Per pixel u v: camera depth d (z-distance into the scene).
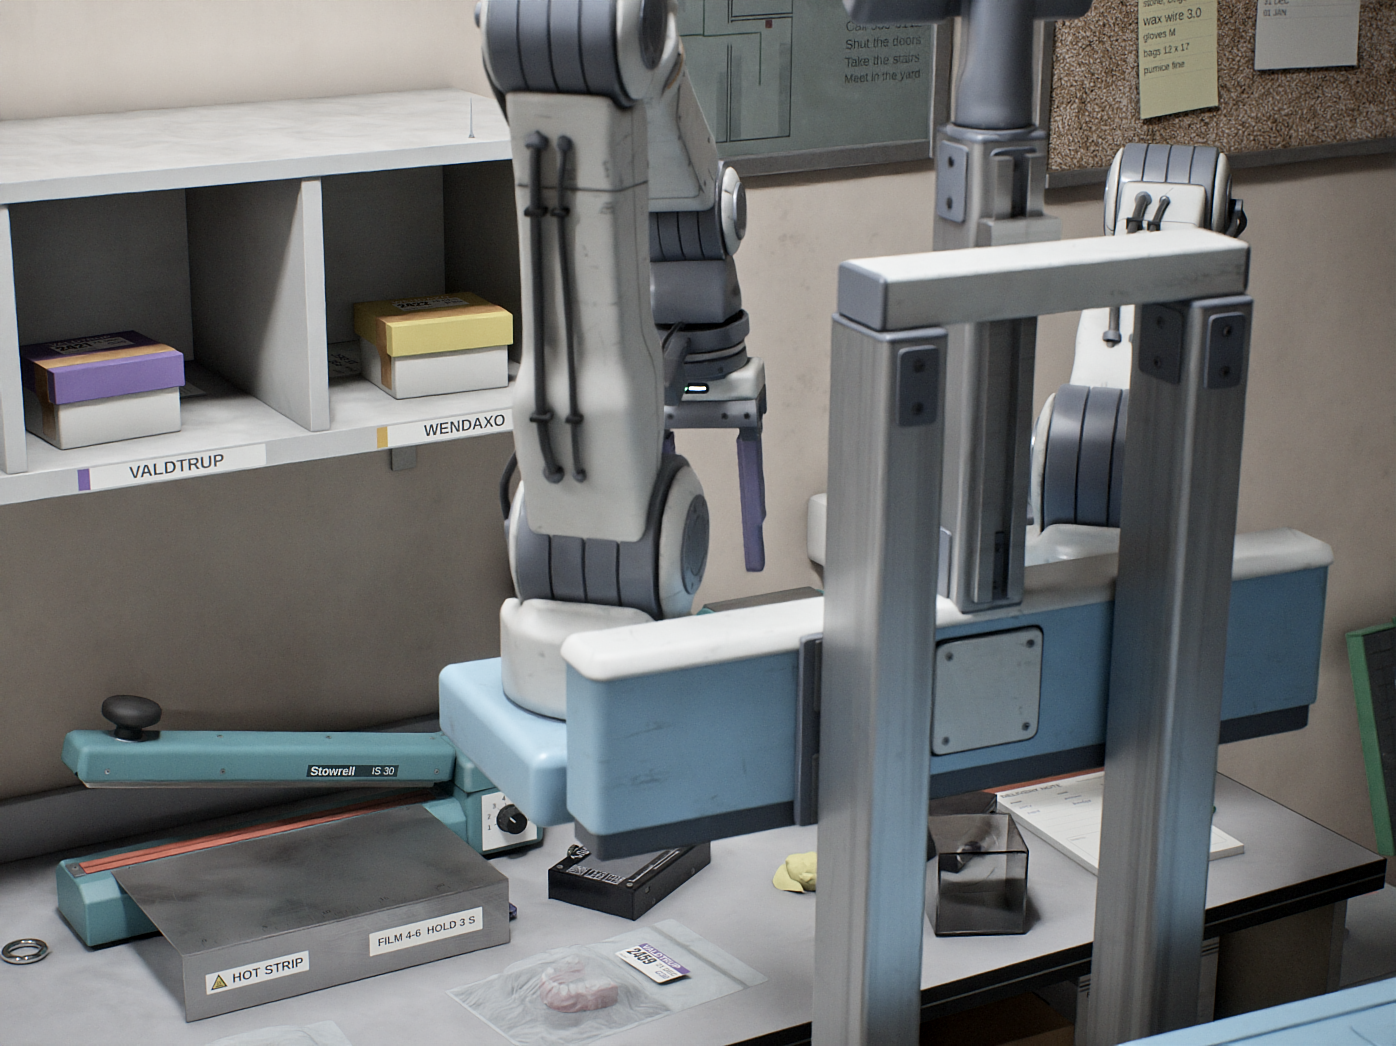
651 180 1.603
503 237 2.241
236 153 1.981
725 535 2.605
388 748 2.233
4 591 2.238
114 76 2.161
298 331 2.031
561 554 1.537
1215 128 2.765
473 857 2.167
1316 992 2.399
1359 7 2.818
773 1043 2.011
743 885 2.255
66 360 1.995
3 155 1.965
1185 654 1.522
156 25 2.166
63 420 1.980
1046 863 2.302
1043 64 2.619
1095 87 2.668
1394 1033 1.524
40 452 1.982
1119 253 1.433
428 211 2.332
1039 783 2.448
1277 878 2.276
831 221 2.564
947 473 1.522
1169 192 1.919
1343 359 2.974
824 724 1.496
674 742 1.479
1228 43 2.741
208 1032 2.002
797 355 2.588
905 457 1.398
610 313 1.458
